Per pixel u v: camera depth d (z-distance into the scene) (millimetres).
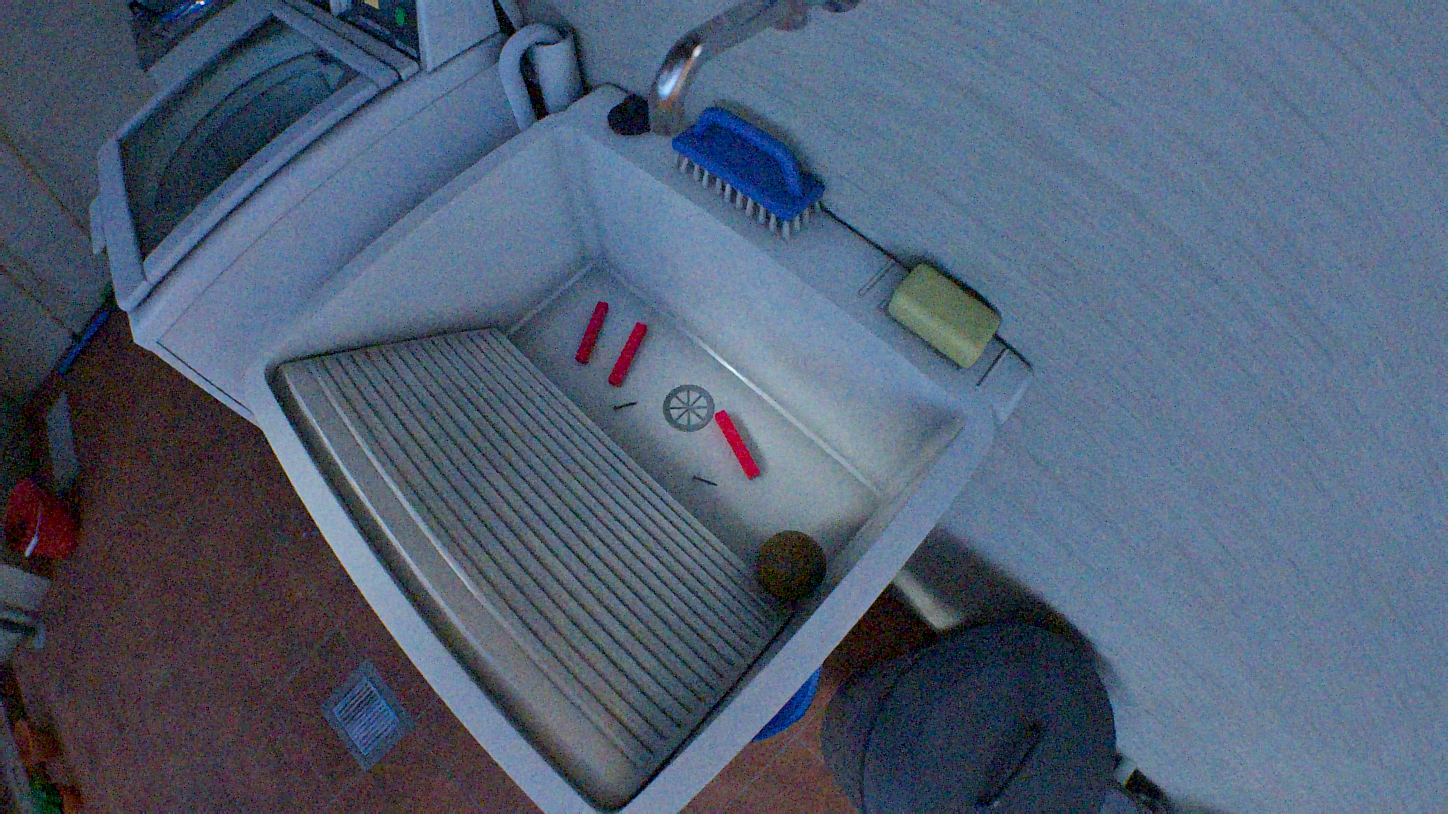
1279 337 272
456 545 479
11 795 802
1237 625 456
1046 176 353
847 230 544
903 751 650
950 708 663
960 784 623
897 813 621
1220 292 296
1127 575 572
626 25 545
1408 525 225
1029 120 331
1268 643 424
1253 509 369
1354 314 212
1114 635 670
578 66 637
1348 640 320
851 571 425
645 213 641
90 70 1061
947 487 448
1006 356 492
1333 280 215
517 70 584
